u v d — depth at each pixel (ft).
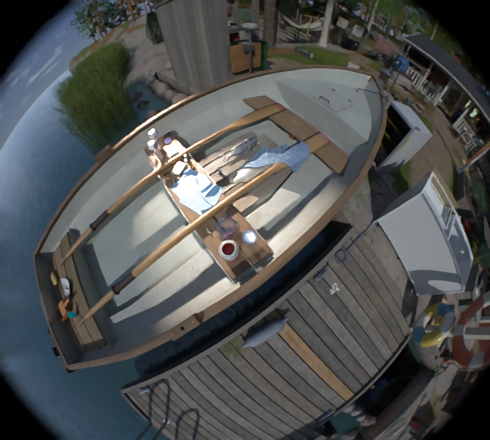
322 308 4.384
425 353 3.380
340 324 4.182
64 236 3.274
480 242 3.084
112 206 3.302
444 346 2.624
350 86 4.312
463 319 1.474
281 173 4.188
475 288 2.432
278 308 4.458
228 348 4.128
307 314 4.359
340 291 4.500
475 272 2.820
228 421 3.175
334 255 4.843
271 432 2.915
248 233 2.881
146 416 3.002
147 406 3.229
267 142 4.523
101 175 3.601
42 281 2.480
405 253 4.128
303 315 4.357
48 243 2.972
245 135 4.630
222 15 2.556
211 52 4.395
